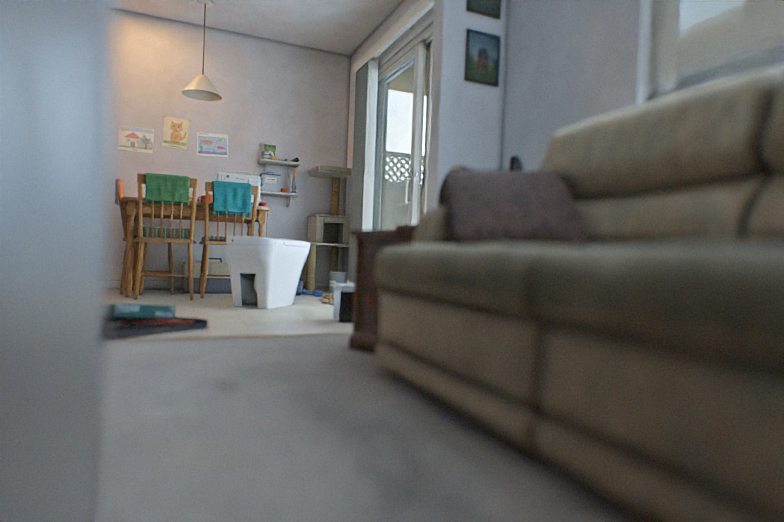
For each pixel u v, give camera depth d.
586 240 1.512
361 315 2.116
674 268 0.680
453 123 2.660
